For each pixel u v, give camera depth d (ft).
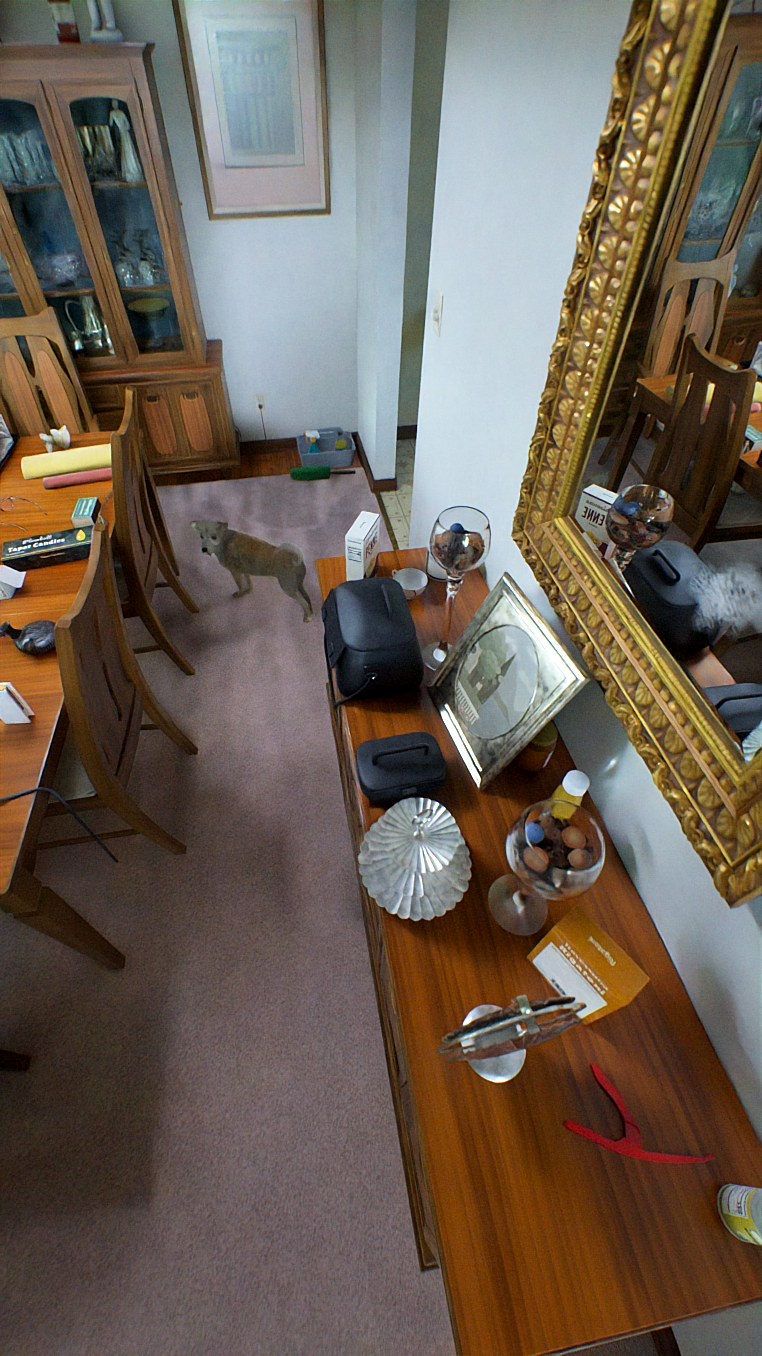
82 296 8.942
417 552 5.499
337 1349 3.700
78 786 4.797
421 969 3.031
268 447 11.792
